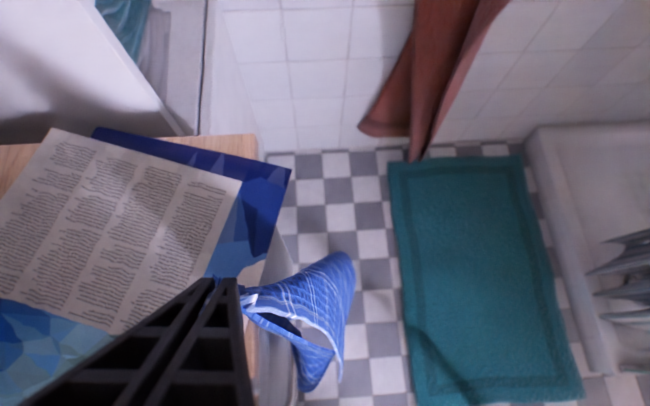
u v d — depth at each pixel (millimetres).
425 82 824
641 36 864
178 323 82
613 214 1155
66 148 363
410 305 1097
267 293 140
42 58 330
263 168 361
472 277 1135
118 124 439
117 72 354
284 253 812
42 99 385
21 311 306
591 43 875
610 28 832
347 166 1270
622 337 1021
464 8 635
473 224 1197
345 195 1231
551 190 1170
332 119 1115
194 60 602
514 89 1034
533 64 934
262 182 355
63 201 343
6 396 285
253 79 913
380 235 1185
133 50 485
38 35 306
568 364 1048
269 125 1122
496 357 1056
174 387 66
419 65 788
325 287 259
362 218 1204
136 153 362
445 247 1167
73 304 311
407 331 1071
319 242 1172
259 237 336
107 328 304
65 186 348
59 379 67
